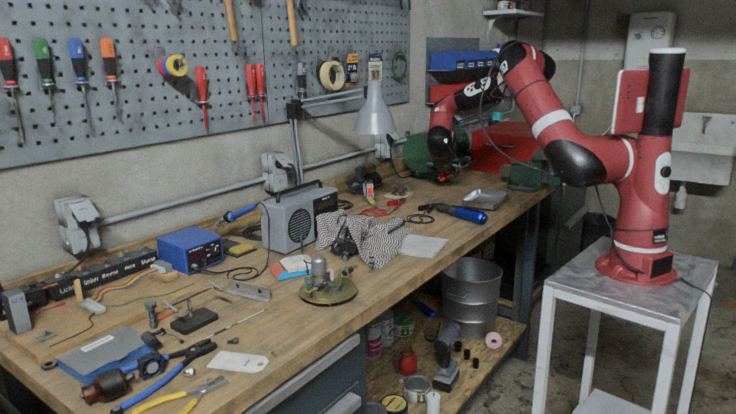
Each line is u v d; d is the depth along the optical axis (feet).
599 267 4.813
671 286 4.485
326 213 5.307
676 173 10.654
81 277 4.095
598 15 11.848
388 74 7.532
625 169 4.485
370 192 6.592
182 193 5.092
